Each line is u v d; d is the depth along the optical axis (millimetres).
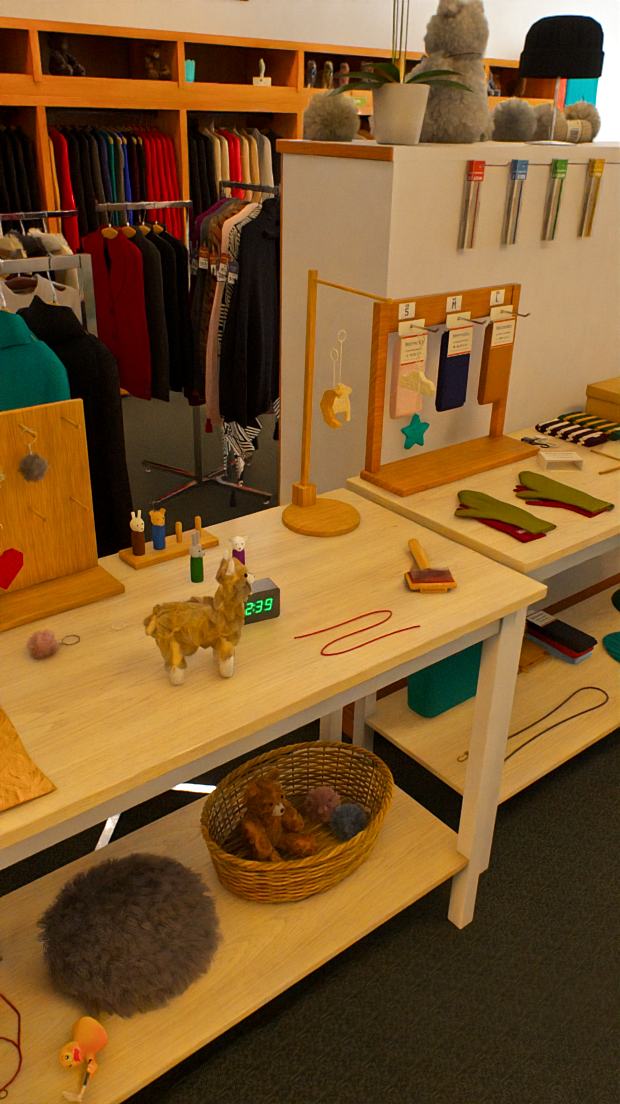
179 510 4135
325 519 1867
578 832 2327
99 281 3682
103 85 4939
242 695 1327
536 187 2273
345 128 2167
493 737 1809
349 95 5977
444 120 2201
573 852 2263
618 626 2858
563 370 2635
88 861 1914
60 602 1531
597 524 1921
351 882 1879
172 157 5384
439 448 2404
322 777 2103
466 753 2261
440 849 1969
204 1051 1760
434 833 2013
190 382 3746
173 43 5137
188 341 3673
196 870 1898
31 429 1435
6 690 1324
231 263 3456
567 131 2518
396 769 2533
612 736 2693
